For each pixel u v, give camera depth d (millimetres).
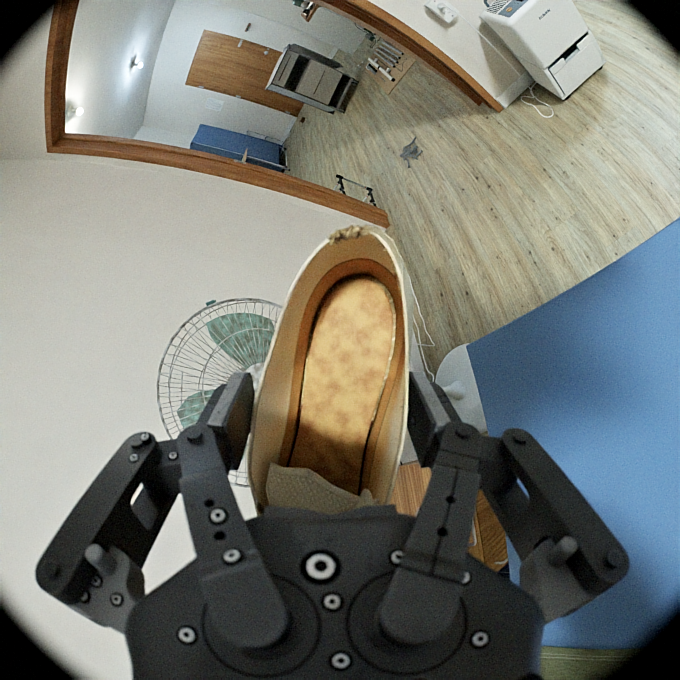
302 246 1415
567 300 203
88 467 568
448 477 61
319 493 108
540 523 55
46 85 478
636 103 487
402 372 125
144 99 3007
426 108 1550
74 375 648
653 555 89
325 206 1598
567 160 821
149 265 942
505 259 1104
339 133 2650
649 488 115
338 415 154
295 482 110
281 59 2030
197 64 2904
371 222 1771
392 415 127
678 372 114
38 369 576
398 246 1726
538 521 56
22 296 602
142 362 797
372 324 151
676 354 117
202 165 1196
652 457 121
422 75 1580
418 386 109
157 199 1075
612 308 167
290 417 151
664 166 471
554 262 910
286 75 2140
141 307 865
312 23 2209
